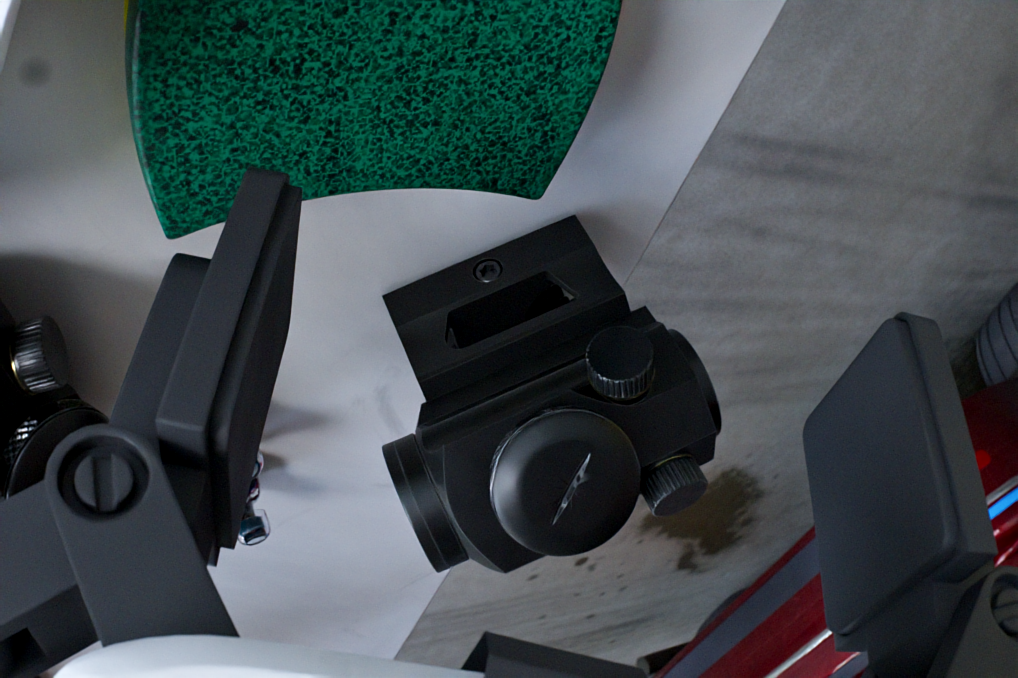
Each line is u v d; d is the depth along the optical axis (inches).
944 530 3.85
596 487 7.73
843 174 62.49
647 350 7.80
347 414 10.59
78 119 6.42
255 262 3.84
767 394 83.87
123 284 7.82
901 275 77.71
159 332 3.86
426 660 102.20
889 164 63.90
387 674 2.44
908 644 4.01
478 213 9.00
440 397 8.60
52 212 6.93
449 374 8.58
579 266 9.07
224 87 5.62
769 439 92.19
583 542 7.80
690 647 92.66
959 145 65.91
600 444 7.70
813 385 86.85
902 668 4.10
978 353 89.14
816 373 85.08
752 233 63.41
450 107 6.50
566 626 111.61
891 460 4.46
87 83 6.24
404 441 8.37
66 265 7.38
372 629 15.61
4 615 2.87
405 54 6.00
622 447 7.78
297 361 9.56
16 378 6.38
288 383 9.77
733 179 58.06
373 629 15.62
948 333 92.71
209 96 5.62
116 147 6.77
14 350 6.32
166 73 5.35
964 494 3.94
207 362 3.46
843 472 4.94
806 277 70.94
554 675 2.47
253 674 2.29
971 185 71.30
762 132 55.66
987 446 67.31
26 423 6.55
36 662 3.23
